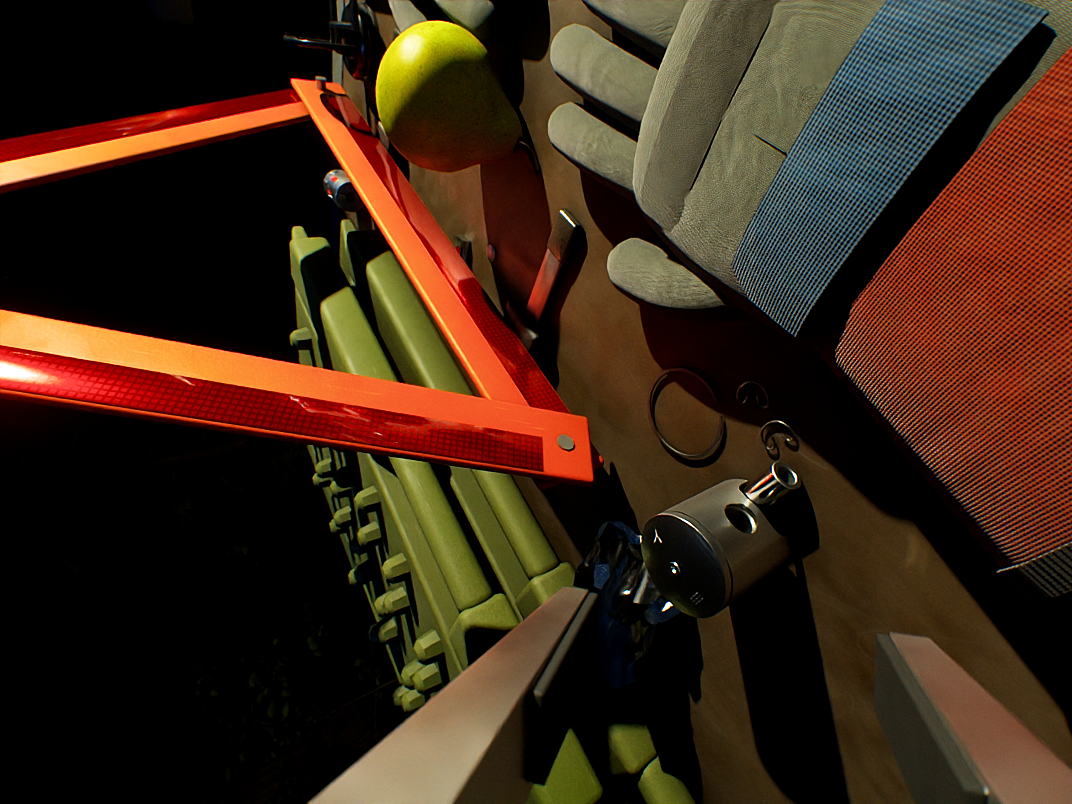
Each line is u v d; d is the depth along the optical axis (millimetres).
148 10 6003
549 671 72
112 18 5360
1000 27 101
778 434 194
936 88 109
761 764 241
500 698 64
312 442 214
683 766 291
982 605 152
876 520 172
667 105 169
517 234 307
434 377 399
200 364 220
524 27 260
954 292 115
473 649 291
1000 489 117
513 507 350
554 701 72
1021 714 150
